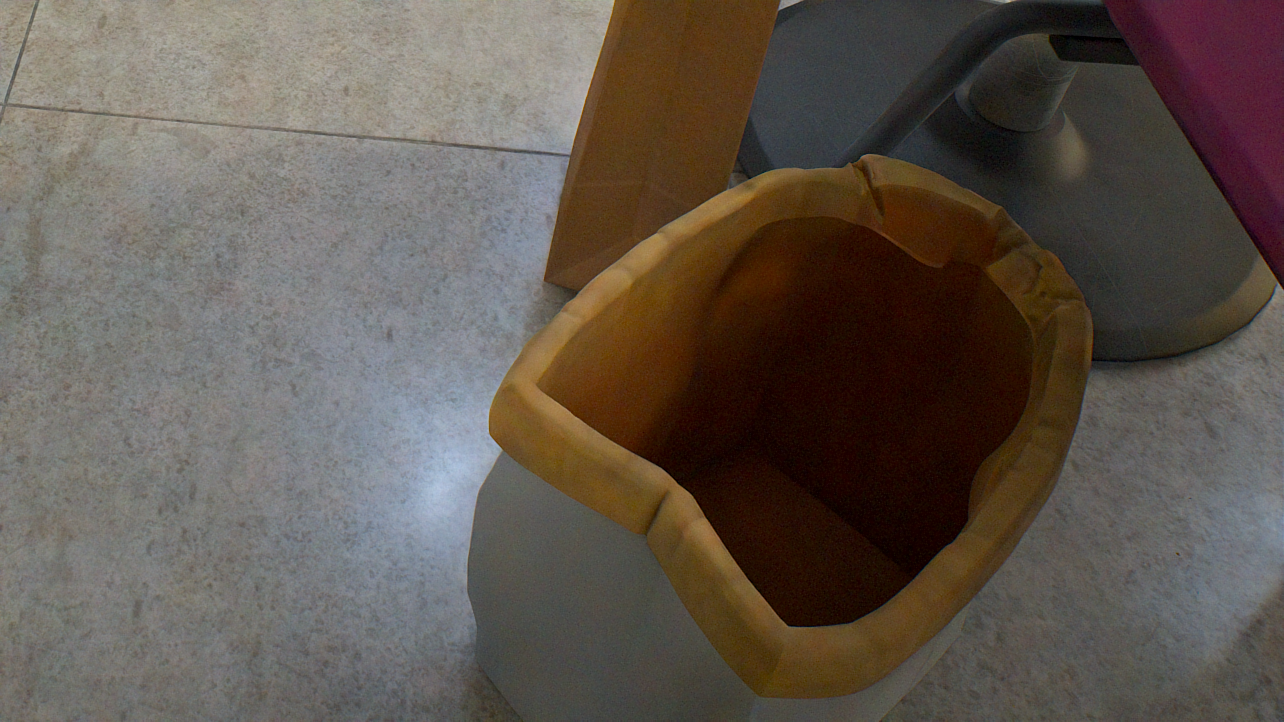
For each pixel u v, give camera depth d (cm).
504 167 116.8
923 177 73.6
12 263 108.9
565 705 79.6
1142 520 92.7
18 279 107.7
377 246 110.3
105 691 84.0
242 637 86.5
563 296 106.6
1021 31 70.2
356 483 94.6
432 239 110.8
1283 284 52.2
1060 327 66.3
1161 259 106.0
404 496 93.8
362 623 87.2
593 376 69.9
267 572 89.8
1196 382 100.9
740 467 95.3
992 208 72.3
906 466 84.5
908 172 73.9
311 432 97.6
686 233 70.4
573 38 129.2
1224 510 93.2
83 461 95.8
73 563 90.2
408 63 126.5
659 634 69.1
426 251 109.9
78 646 86.1
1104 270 105.1
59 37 129.1
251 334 103.8
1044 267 69.7
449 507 93.2
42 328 104.2
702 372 86.1
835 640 54.7
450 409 99.0
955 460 80.1
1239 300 104.0
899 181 73.5
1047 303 68.6
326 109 122.0
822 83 120.5
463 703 83.5
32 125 120.4
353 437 97.3
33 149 118.2
